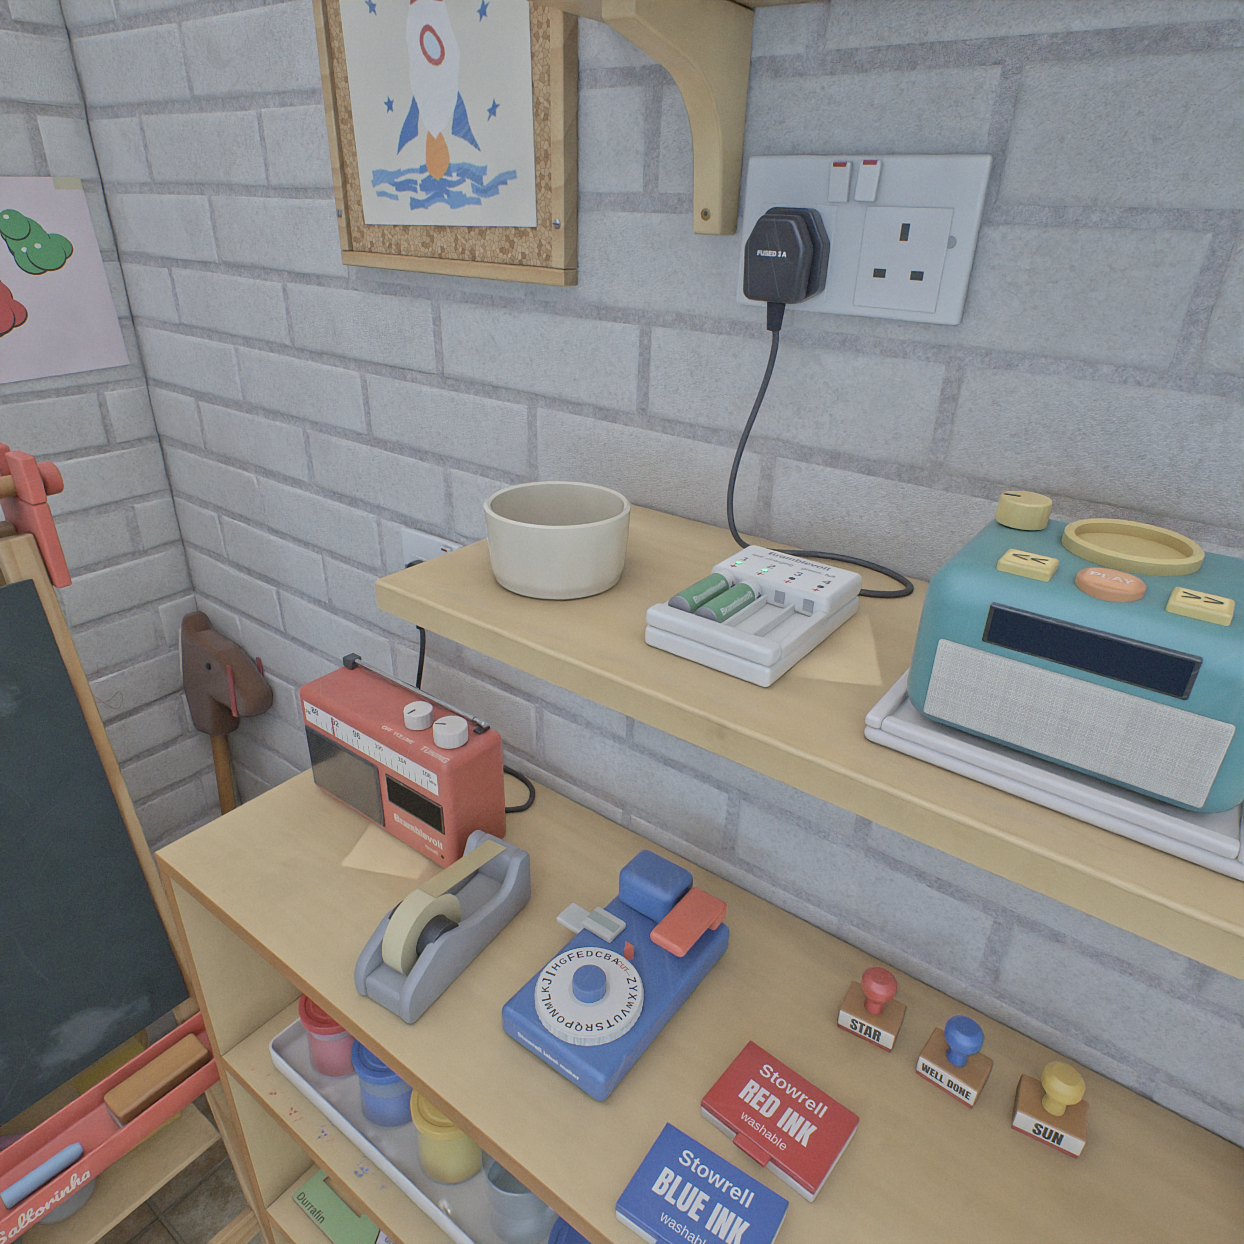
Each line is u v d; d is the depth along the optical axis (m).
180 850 0.765
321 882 0.734
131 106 0.894
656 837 0.792
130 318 1.045
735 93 0.492
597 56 0.554
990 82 0.431
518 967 0.658
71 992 0.869
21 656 0.789
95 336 1.016
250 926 0.687
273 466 0.972
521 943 0.680
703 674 0.423
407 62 0.632
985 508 0.506
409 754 0.710
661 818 0.780
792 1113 0.542
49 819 0.828
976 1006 0.638
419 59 0.625
